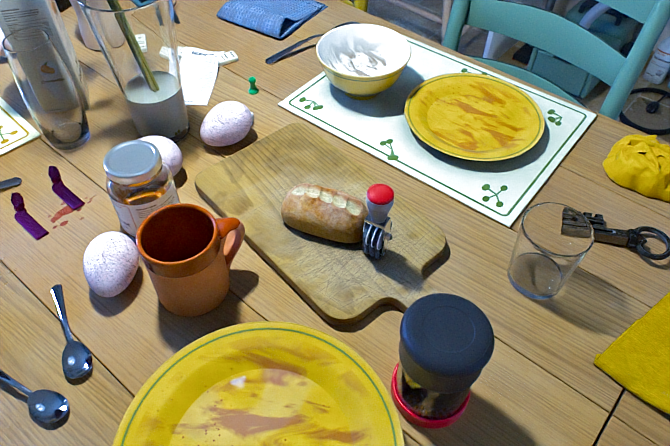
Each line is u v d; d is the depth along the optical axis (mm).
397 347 610
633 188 762
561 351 609
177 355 569
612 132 847
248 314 636
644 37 932
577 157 811
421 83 882
